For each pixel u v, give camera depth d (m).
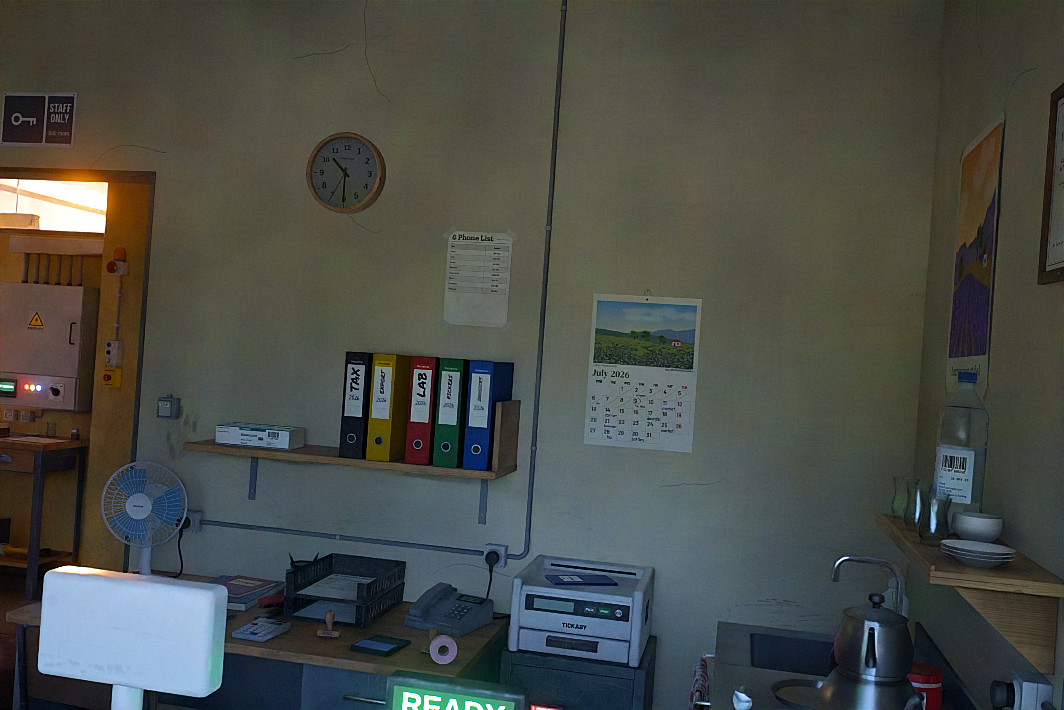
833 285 2.936
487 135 3.164
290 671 3.228
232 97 3.352
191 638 0.916
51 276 6.087
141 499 3.063
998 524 1.805
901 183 2.901
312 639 2.708
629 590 2.805
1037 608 1.548
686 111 3.034
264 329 3.314
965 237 2.393
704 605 2.998
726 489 2.990
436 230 3.194
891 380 2.897
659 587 3.027
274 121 3.319
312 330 3.278
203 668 0.914
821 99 2.952
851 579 2.911
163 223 3.398
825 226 2.943
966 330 2.308
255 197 3.329
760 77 2.990
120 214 5.849
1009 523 1.857
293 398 3.288
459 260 3.173
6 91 3.533
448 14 3.198
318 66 3.289
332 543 3.250
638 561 3.041
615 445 3.051
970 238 2.338
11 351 5.946
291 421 3.288
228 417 3.335
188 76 3.388
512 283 3.139
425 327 3.196
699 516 3.005
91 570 0.963
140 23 3.430
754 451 2.975
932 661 2.382
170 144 3.398
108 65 3.453
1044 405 1.694
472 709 1.029
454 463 2.879
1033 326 1.790
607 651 2.676
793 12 2.973
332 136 3.225
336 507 3.249
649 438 3.030
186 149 3.385
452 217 3.184
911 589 2.791
